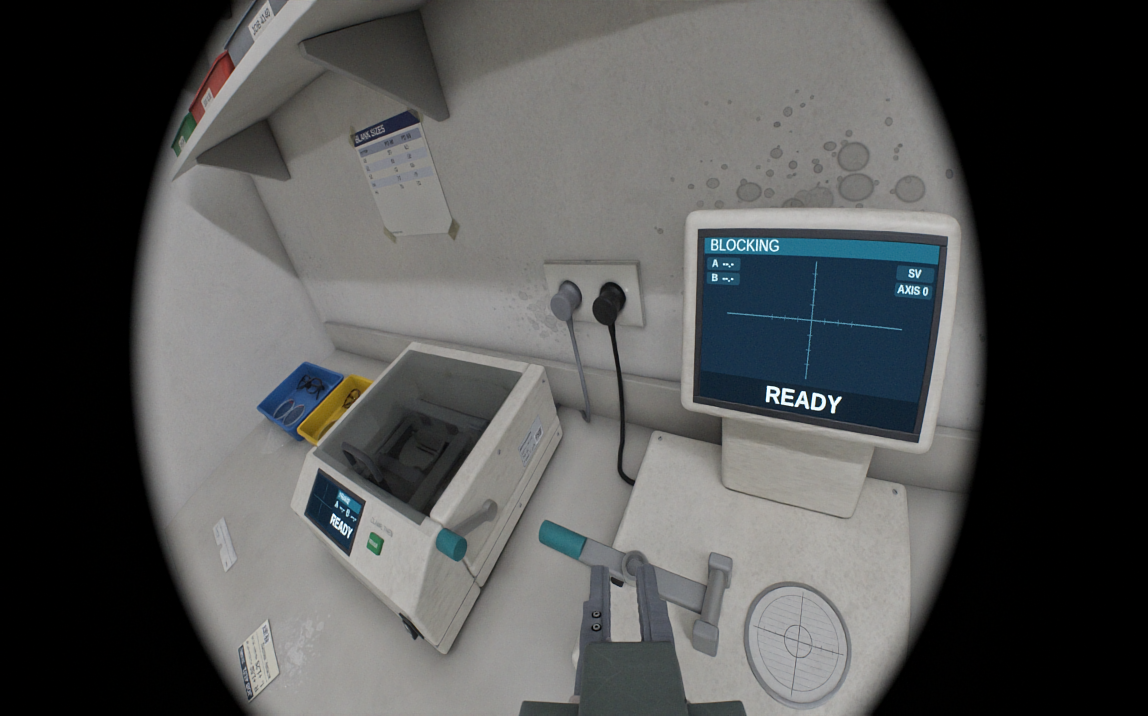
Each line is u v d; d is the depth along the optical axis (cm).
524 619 46.2
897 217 23.3
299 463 80.4
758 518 38.7
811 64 30.4
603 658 11.7
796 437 33.6
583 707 10.1
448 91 51.1
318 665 47.1
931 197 29.7
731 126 36.6
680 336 52.3
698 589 33.8
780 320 29.0
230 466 87.0
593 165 46.3
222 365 92.8
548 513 56.1
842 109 30.8
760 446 36.2
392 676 44.5
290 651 49.3
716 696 29.1
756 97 34.1
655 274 49.5
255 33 35.3
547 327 65.0
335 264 92.7
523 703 12.9
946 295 22.2
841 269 25.9
